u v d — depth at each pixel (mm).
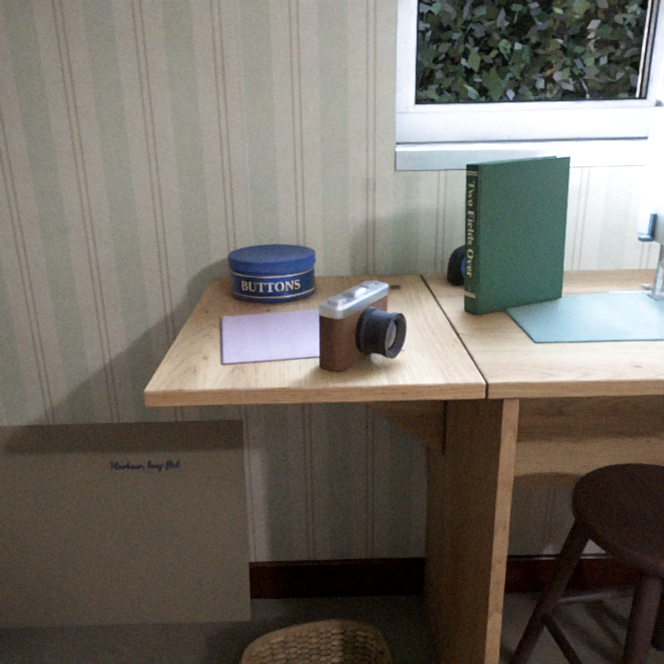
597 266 1268
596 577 1487
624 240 1252
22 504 1382
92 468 1371
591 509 1043
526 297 1026
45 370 1318
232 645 1369
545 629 1396
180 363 831
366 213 1226
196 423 1358
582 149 1191
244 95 1155
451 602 1148
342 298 783
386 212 1226
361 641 1249
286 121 1171
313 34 1125
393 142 1186
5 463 1366
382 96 1160
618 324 940
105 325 1289
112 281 1260
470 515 980
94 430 1357
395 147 1189
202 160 1190
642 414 1319
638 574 969
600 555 1473
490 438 851
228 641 1380
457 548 1084
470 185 950
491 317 984
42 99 1152
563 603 1217
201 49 1130
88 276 1256
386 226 1235
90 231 1228
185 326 971
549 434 1331
